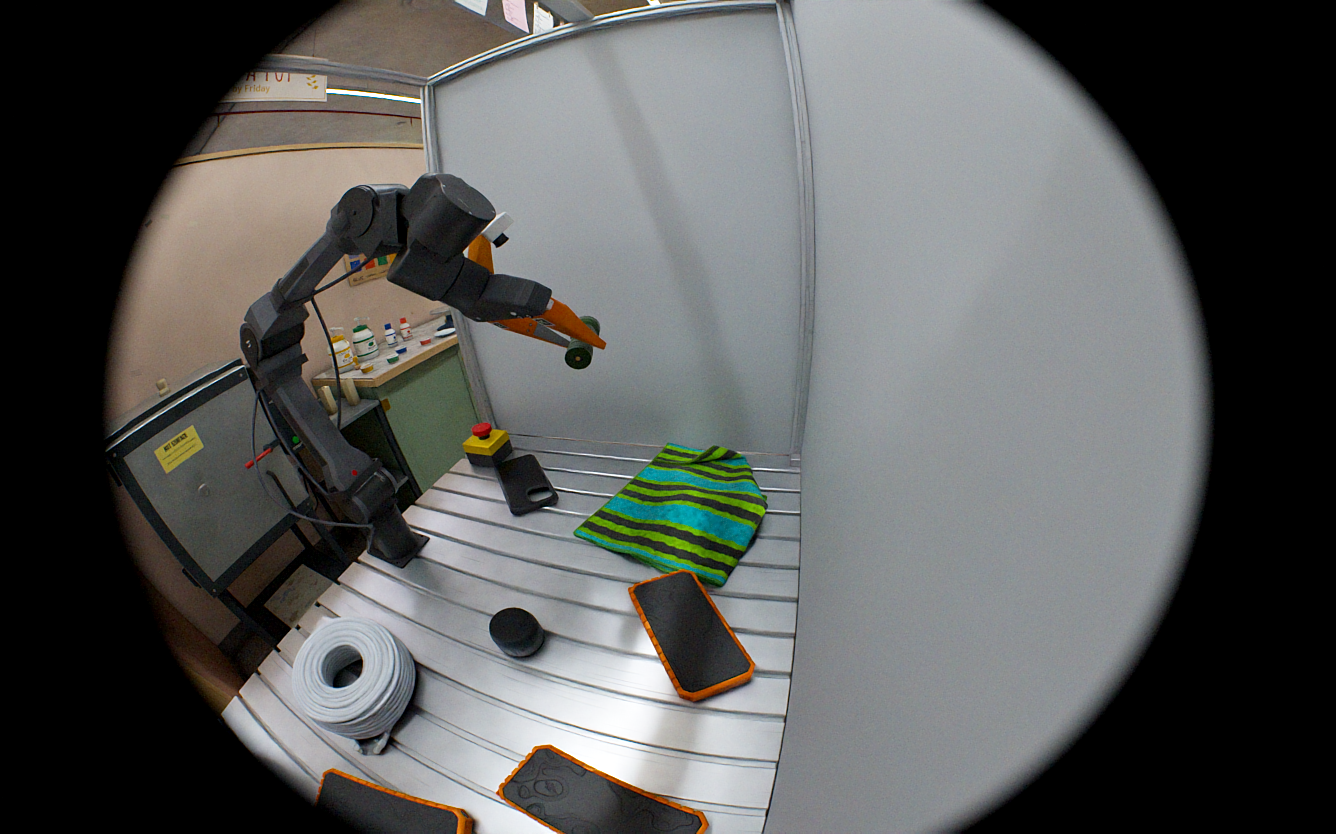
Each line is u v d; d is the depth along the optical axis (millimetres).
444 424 1835
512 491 666
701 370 686
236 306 1075
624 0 1947
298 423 409
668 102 465
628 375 727
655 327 667
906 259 147
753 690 334
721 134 477
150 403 552
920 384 138
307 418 419
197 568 558
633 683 355
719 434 742
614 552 543
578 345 434
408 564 517
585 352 432
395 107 3233
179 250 726
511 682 352
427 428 1722
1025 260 61
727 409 712
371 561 516
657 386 723
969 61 52
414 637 397
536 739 288
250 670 846
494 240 358
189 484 583
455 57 2458
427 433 1723
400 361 1550
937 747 59
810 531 440
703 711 327
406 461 1591
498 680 353
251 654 922
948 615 85
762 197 515
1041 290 57
